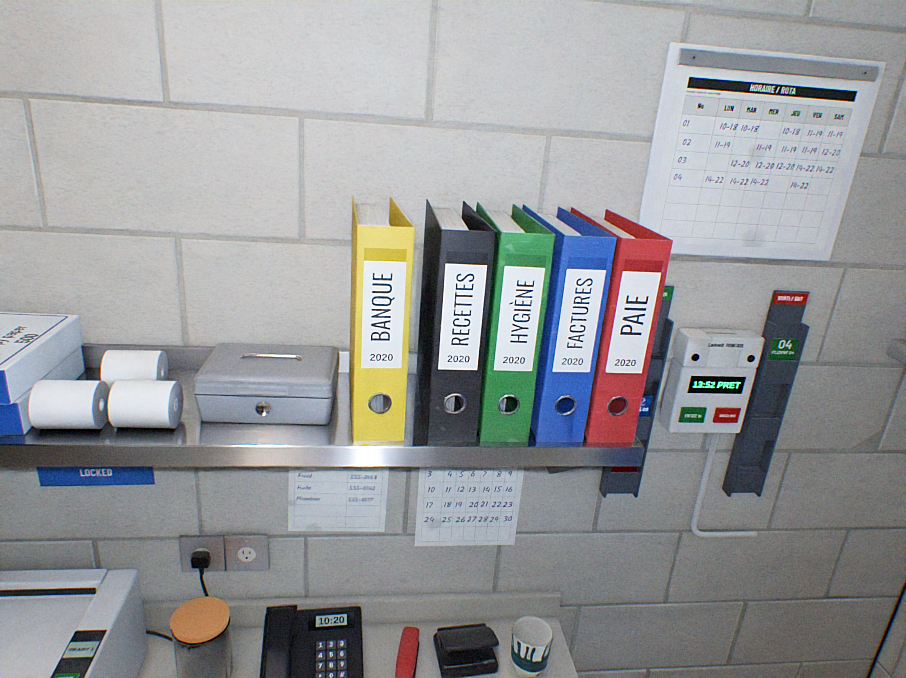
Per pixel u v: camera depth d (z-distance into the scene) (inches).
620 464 39.29
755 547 57.28
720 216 45.13
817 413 52.82
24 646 42.05
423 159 41.83
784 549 57.76
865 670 65.03
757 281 47.74
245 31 37.96
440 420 37.43
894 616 62.51
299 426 38.34
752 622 60.65
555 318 35.88
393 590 54.37
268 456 36.33
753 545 57.16
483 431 38.05
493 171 42.65
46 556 49.33
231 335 44.61
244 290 43.57
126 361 39.42
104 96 38.36
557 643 53.84
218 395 40.91
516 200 43.54
